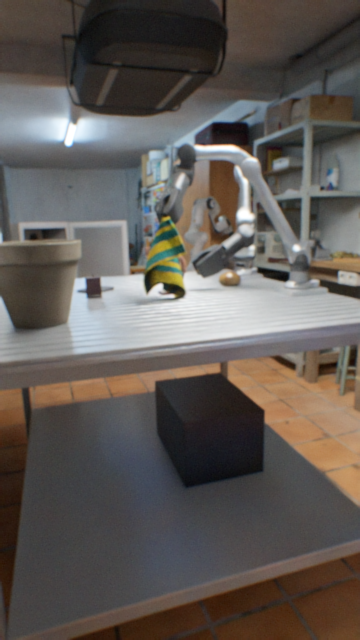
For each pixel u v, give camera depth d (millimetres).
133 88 2463
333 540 1188
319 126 2892
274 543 1183
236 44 3229
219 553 1153
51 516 1320
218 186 4350
